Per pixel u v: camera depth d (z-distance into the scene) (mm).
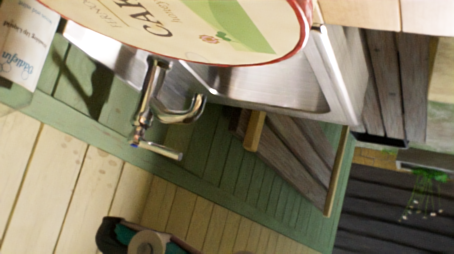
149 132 1041
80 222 888
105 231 152
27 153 749
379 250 4529
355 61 861
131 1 399
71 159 839
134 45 498
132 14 424
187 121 871
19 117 724
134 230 153
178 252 143
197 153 1258
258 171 1693
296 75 1006
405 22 503
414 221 4506
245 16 372
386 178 4674
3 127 701
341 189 3126
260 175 1719
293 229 2221
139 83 948
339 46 725
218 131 1350
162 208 1143
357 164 4780
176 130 1142
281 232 2048
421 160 4324
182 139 1174
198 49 462
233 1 354
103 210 943
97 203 923
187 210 1260
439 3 456
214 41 434
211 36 425
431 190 4532
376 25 524
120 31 470
